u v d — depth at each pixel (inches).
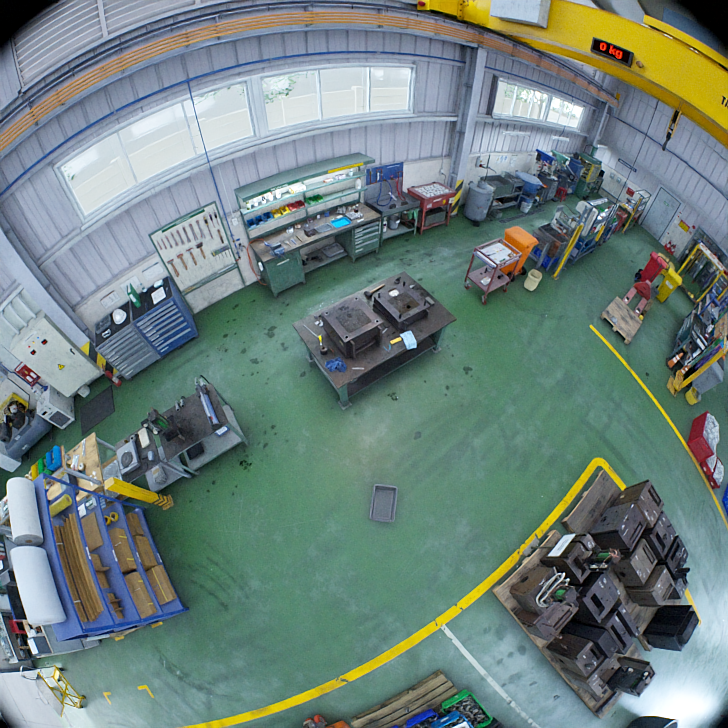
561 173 257.67
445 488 134.99
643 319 195.31
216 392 135.75
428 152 196.88
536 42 90.95
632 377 164.95
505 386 161.56
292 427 150.12
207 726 66.15
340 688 87.08
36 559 41.54
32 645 41.38
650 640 69.64
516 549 118.49
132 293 134.19
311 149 151.28
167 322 152.29
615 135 247.78
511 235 180.00
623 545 89.45
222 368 167.29
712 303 151.11
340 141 156.13
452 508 130.18
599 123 227.65
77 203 86.52
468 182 239.31
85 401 155.00
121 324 136.70
